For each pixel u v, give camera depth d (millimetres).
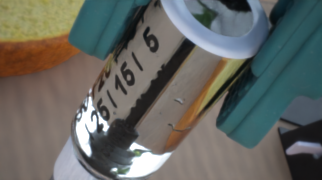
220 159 296
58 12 266
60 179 214
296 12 147
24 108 267
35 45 252
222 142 302
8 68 259
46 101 273
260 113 164
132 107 175
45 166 256
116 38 169
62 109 274
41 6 264
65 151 211
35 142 260
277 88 158
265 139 314
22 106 267
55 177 218
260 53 157
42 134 263
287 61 154
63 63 288
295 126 328
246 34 162
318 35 147
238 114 167
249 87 163
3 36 247
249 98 163
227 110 173
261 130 168
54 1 269
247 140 171
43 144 261
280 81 157
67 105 276
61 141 265
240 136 171
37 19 259
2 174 246
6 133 257
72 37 170
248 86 163
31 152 257
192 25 155
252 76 167
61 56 269
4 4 256
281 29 151
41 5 264
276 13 174
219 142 301
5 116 261
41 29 257
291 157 309
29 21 257
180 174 281
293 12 148
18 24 254
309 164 297
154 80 166
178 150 288
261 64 157
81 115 195
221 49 156
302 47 150
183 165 285
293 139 309
